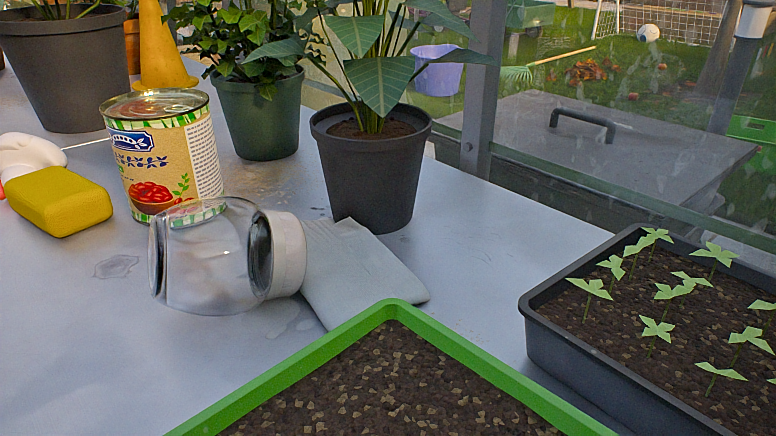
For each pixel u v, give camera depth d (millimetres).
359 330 335
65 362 369
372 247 487
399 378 306
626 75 4297
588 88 3947
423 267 471
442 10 430
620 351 326
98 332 396
